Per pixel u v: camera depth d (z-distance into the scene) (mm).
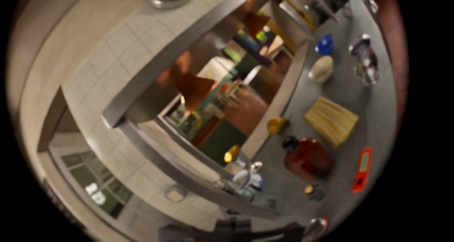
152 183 400
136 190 365
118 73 532
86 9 607
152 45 602
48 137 339
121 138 445
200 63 433
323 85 411
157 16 659
